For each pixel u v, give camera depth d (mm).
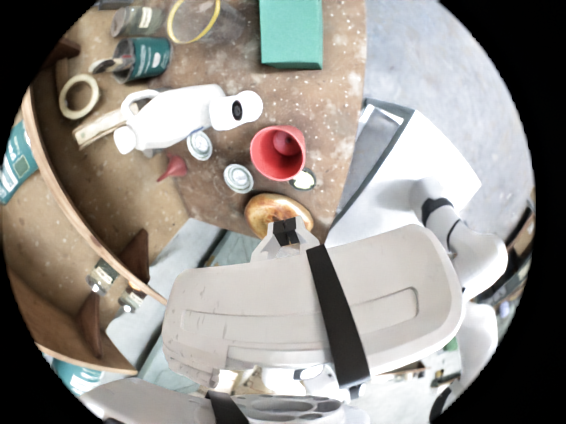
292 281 85
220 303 90
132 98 170
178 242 765
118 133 158
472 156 565
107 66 136
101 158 295
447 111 536
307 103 286
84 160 242
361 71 202
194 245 900
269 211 492
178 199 662
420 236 66
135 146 199
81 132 159
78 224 153
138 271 364
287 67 234
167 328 83
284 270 92
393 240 74
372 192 487
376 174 443
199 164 504
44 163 73
